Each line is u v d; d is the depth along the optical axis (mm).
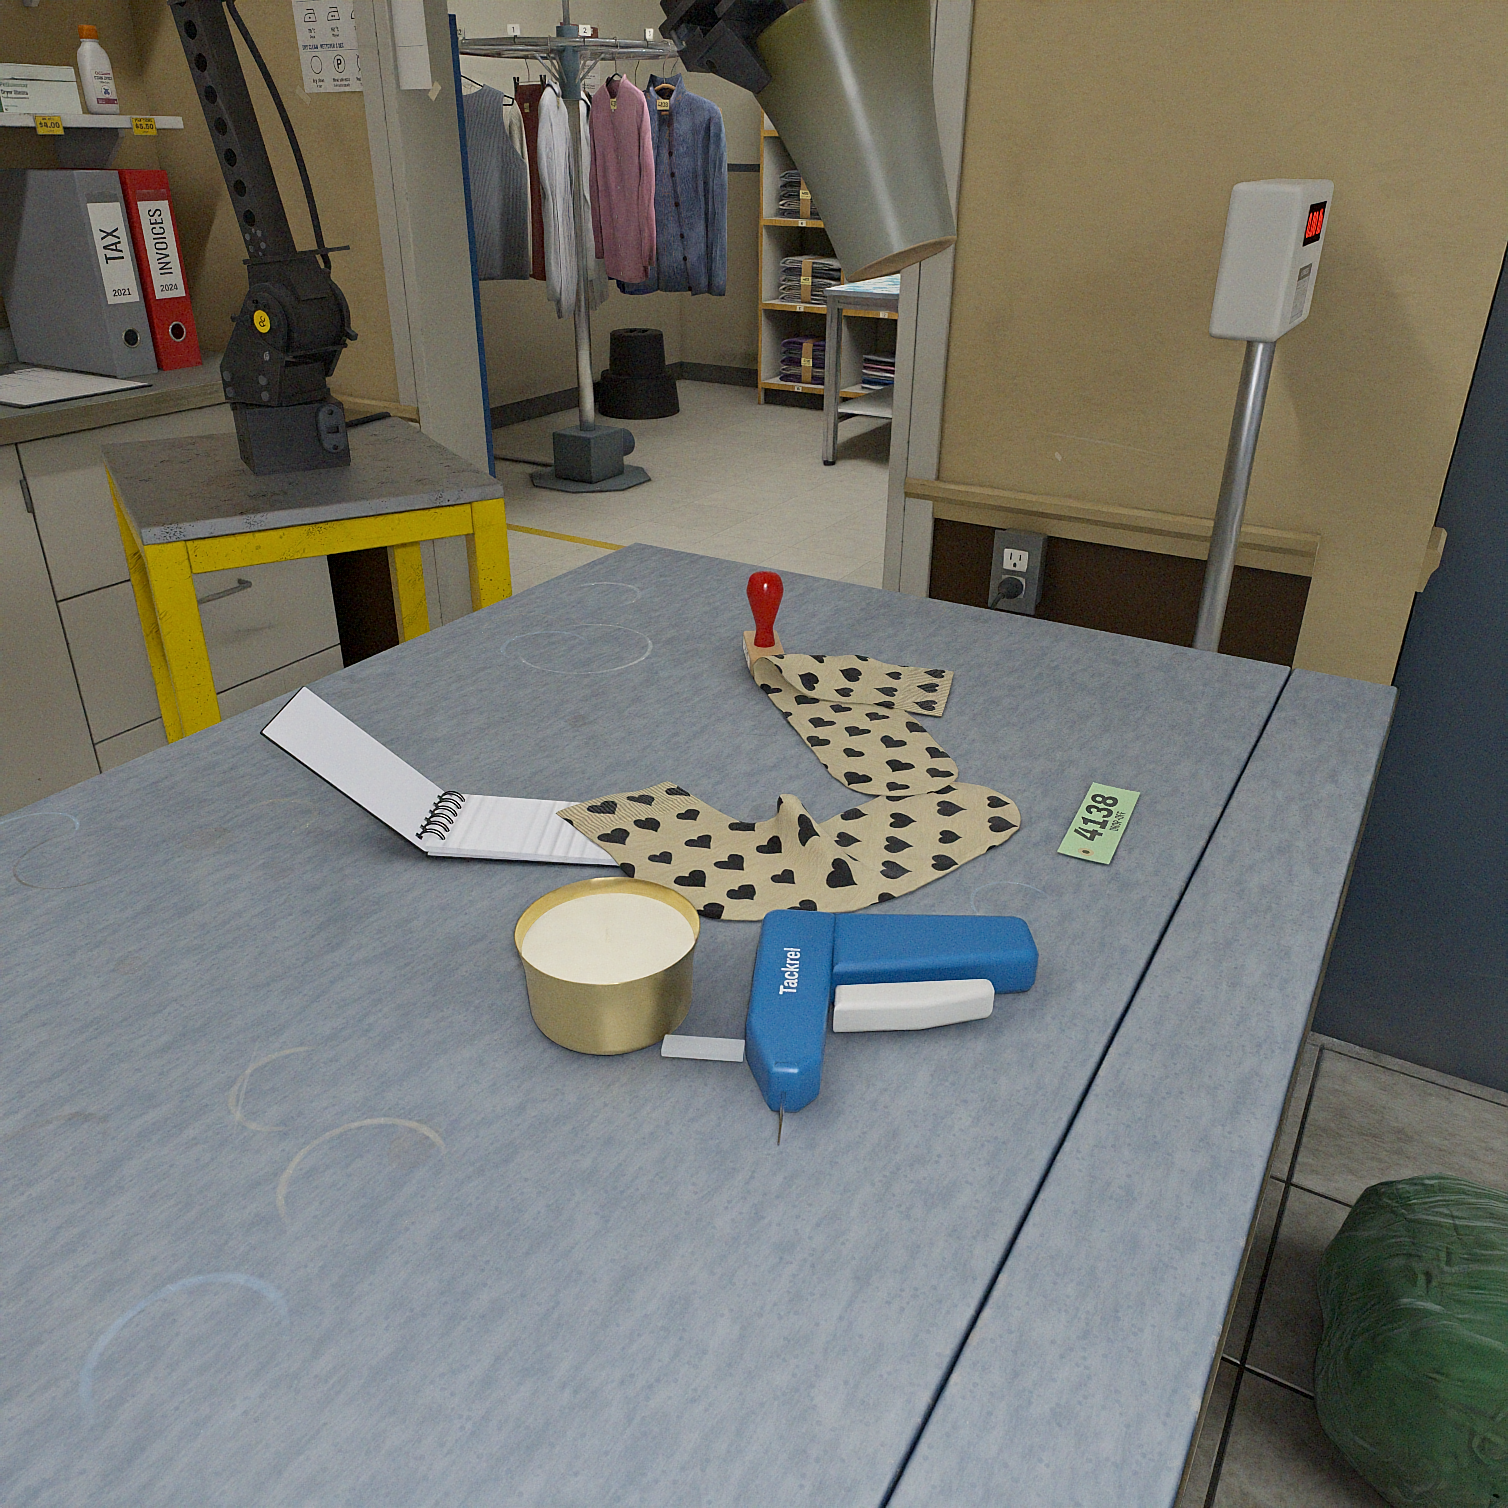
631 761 761
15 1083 499
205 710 1166
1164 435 1603
